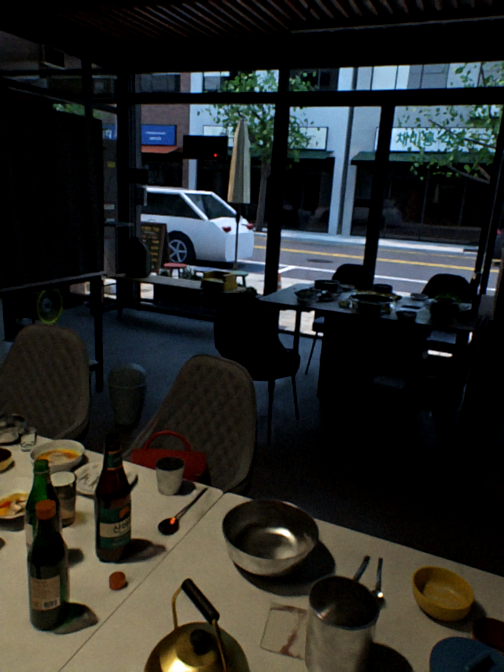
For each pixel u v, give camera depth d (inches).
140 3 173.05
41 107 114.75
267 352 119.48
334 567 42.74
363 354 143.30
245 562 39.58
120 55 223.33
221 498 51.13
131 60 224.33
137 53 222.53
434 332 164.09
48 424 83.98
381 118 189.88
